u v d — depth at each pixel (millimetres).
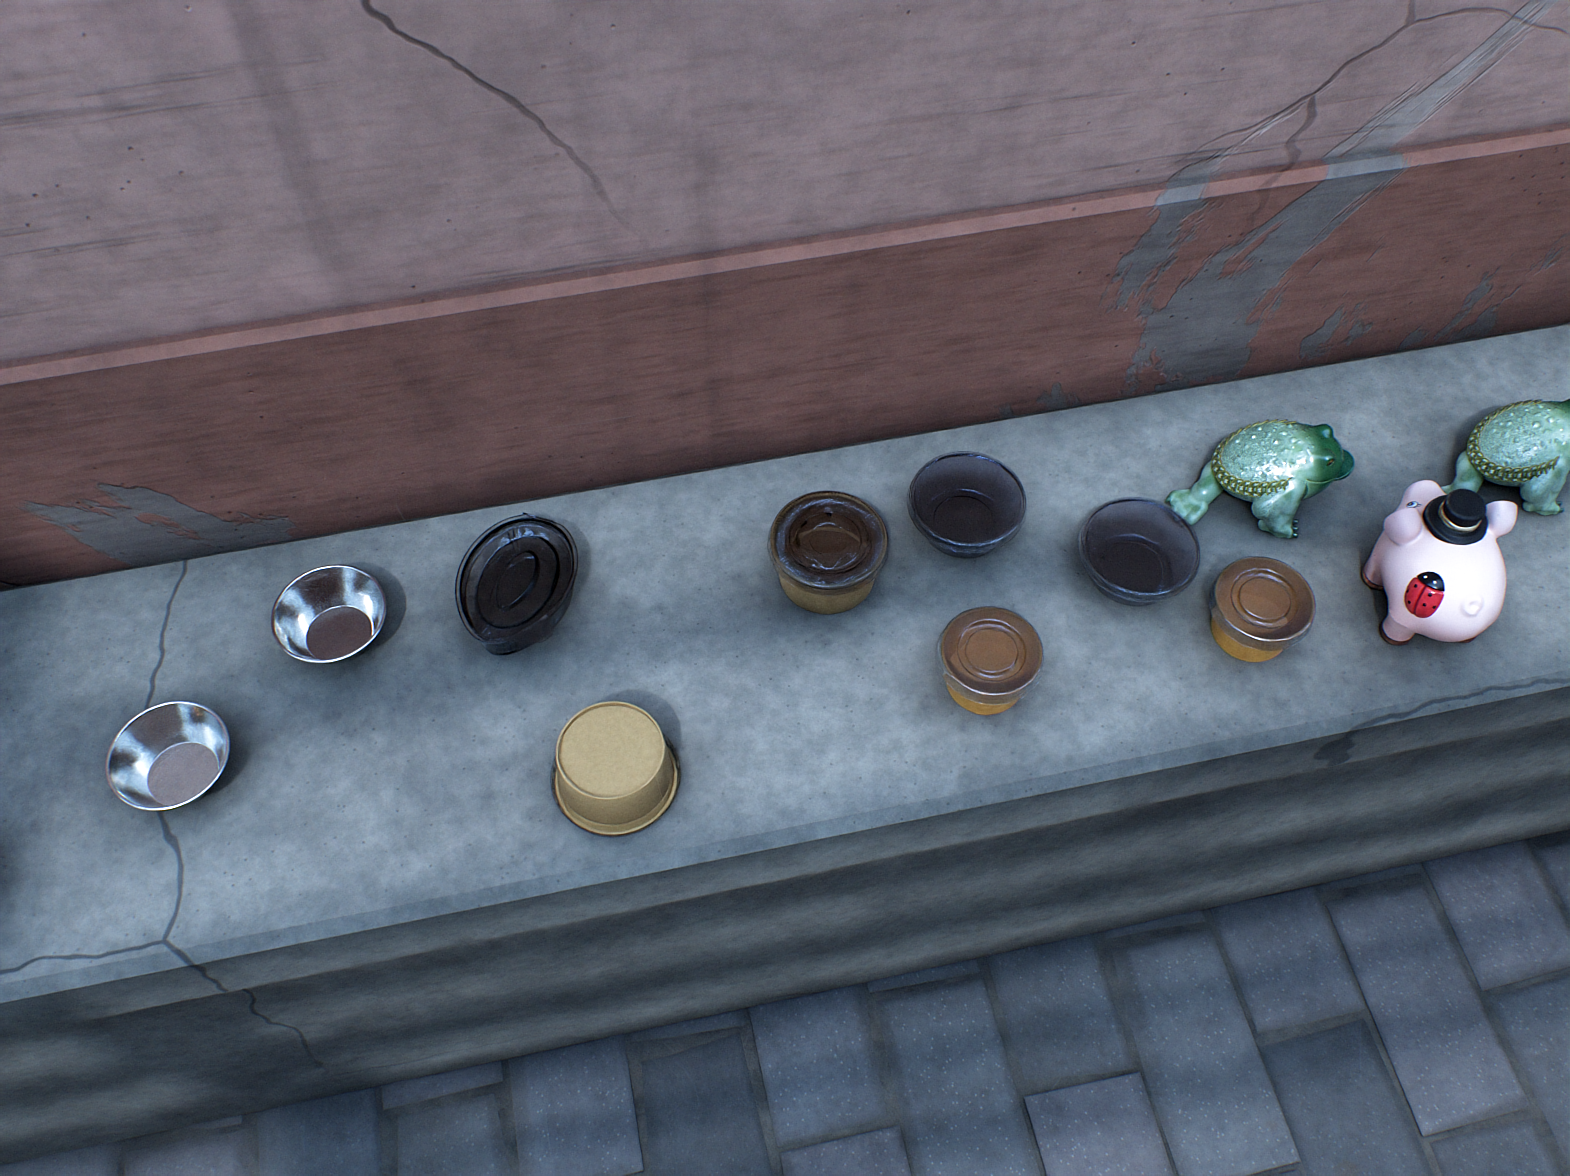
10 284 807
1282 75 881
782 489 1041
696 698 954
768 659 970
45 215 775
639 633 979
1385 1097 1246
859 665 968
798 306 940
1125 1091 1246
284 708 948
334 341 879
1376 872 1352
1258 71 874
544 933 1029
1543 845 1370
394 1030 1130
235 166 776
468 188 821
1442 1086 1250
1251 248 988
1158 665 969
